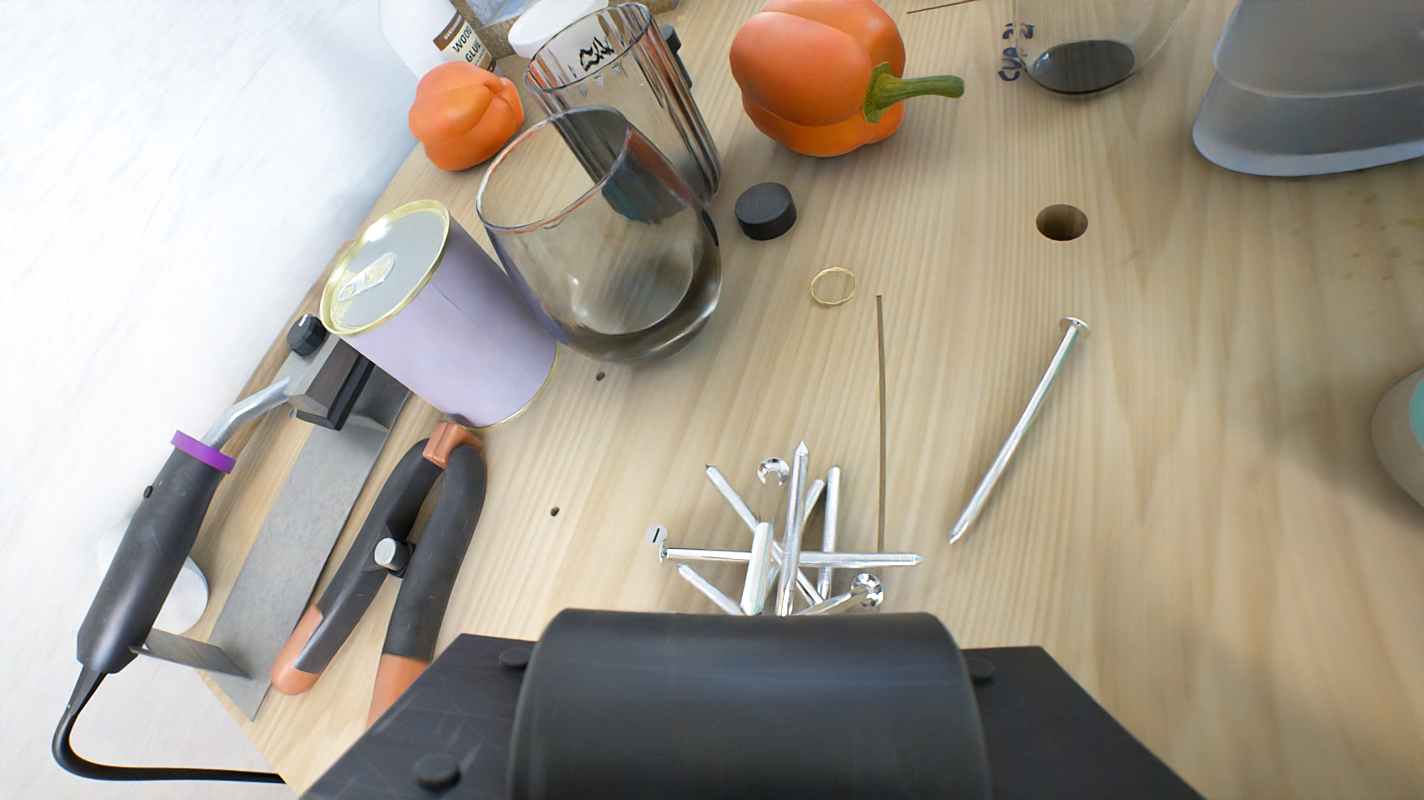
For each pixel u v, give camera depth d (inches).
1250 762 4.66
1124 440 6.28
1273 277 6.32
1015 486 6.77
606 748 2.51
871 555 6.84
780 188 10.95
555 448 11.00
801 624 2.96
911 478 7.58
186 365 16.94
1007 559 6.39
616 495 9.85
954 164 9.75
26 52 12.60
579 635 3.06
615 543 9.38
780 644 2.78
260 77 17.60
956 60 10.95
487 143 16.54
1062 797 2.23
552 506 10.35
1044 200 8.47
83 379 14.59
